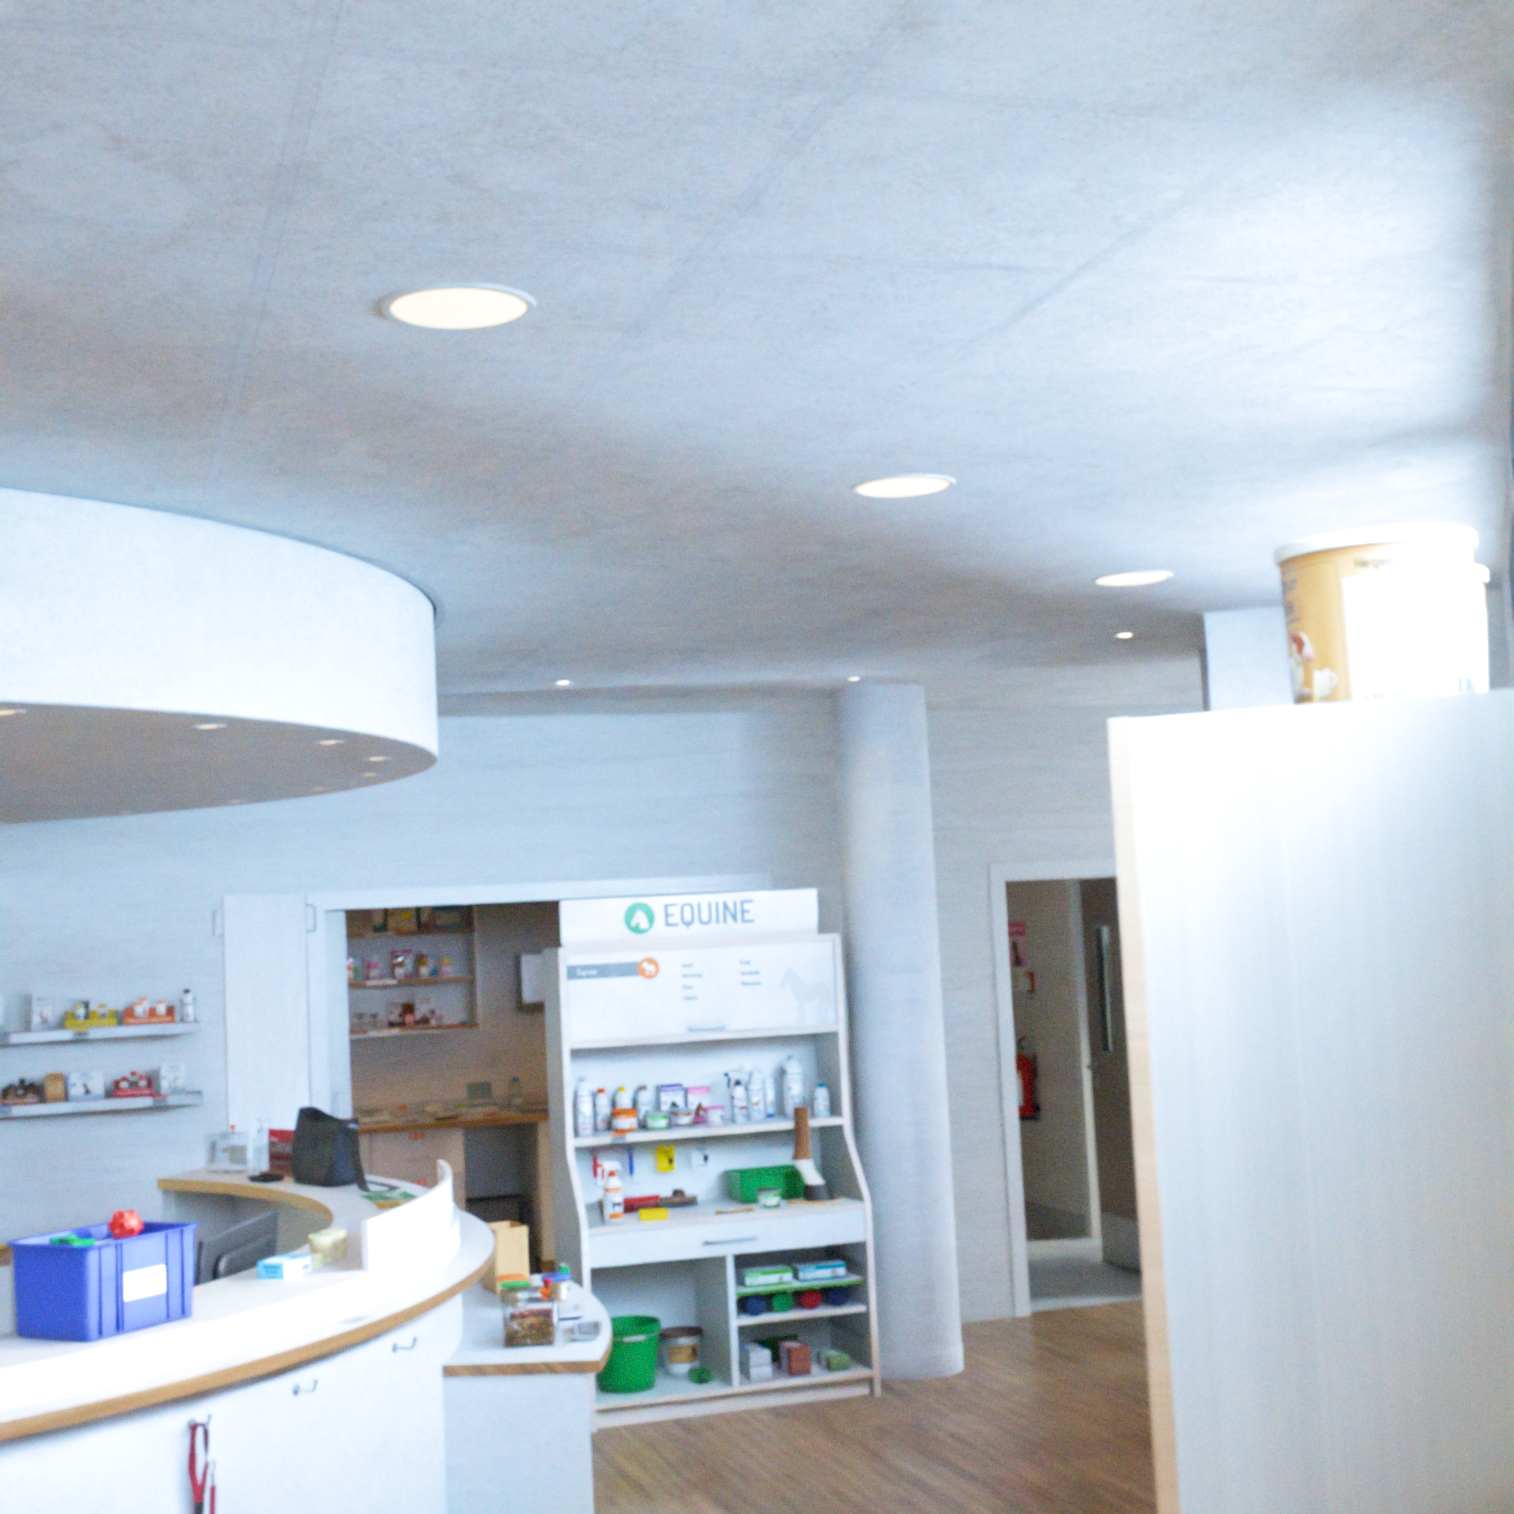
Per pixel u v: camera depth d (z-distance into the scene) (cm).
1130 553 577.3
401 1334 519.4
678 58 232.4
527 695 851.0
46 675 431.1
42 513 433.8
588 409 387.4
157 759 570.4
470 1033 1206.4
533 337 338.7
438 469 431.0
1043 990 1253.1
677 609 638.8
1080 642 767.9
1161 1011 155.0
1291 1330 150.6
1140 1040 155.3
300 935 784.0
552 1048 842.6
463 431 399.5
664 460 433.0
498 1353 560.8
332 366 349.9
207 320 320.8
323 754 580.2
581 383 368.7
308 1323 477.7
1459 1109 147.7
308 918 895.4
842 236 296.0
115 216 273.4
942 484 468.8
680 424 402.5
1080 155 268.6
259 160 256.4
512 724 930.3
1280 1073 151.9
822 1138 881.0
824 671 818.9
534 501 467.8
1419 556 191.5
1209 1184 153.2
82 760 562.4
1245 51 238.2
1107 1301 1002.7
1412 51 240.5
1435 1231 147.8
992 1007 986.8
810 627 692.9
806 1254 877.9
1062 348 361.3
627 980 834.5
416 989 1198.3
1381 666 191.3
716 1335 833.3
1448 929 148.7
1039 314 339.9
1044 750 1007.0
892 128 256.2
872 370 369.6
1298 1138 151.3
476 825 921.4
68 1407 408.4
